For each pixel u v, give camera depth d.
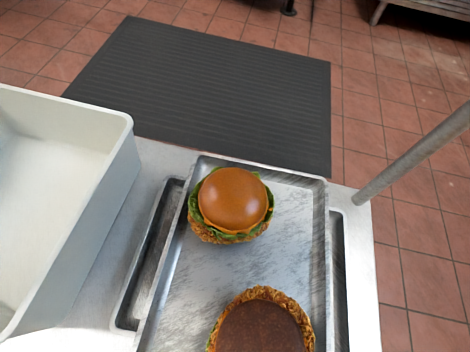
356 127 0.876
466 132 0.934
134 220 0.417
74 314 0.342
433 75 1.098
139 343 0.296
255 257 0.382
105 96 0.801
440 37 1.280
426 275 0.637
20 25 0.933
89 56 0.893
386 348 0.544
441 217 0.731
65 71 0.842
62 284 0.302
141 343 0.300
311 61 1.031
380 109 0.940
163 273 0.342
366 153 0.821
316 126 0.846
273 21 1.162
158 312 0.329
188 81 0.881
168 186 0.440
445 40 1.271
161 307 0.333
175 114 0.798
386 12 1.348
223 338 0.250
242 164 0.444
